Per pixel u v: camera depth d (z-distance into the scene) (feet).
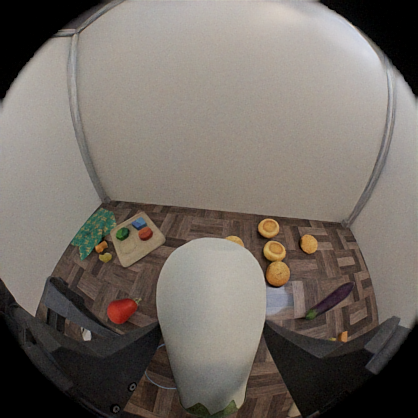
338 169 1.069
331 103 0.659
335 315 0.647
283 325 0.741
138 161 1.485
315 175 1.212
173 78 0.826
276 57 0.545
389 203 0.622
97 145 1.361
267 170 1.321
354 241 1.232
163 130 1.202
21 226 0.465
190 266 0.216
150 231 1.406
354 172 1.003
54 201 1.024
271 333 0.177
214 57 0.658
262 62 0.620
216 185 1.559
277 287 1.014
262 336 0.703
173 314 0.174
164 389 0.331
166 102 0.999
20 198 0.446
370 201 0.991
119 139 1.297
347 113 0.637
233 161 1.331
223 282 0.191
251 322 0.168
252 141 1.156
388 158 0.544
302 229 1.506
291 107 0.844
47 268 0.808
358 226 1.225
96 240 1.347
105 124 1.155
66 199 1.240
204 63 0.709
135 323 0.766
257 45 0.499
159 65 0.721
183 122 1.130
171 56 0.657
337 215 1.468
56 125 0.744
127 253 1.227
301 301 0.867
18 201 0.416
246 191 1.541
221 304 0.171
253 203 1.635
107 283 1.001
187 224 1.630
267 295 0.971
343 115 0.675
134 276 1.106
